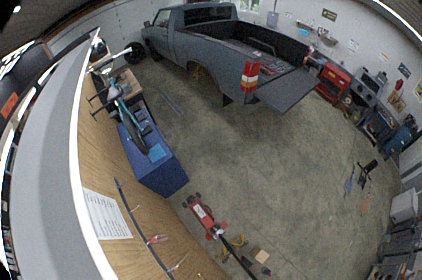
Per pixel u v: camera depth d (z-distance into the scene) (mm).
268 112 2858
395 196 1642
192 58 2194
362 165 2203
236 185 2072
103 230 337
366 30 1342
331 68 2615
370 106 2130
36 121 55
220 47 1605
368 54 1725
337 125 2784
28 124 54
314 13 2217
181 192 1998
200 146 2407
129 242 439
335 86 3207
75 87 123
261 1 3071
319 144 2474
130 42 3804
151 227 772
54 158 52
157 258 527
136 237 522
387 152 2038
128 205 678
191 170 2182
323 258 1376
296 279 1263
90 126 708
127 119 765
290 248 1549
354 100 2593
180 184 1889
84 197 343
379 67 1629
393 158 2271
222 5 2238
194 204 1806
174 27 2121
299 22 2694
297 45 2129
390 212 1428
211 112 2814
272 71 2145
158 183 1458
